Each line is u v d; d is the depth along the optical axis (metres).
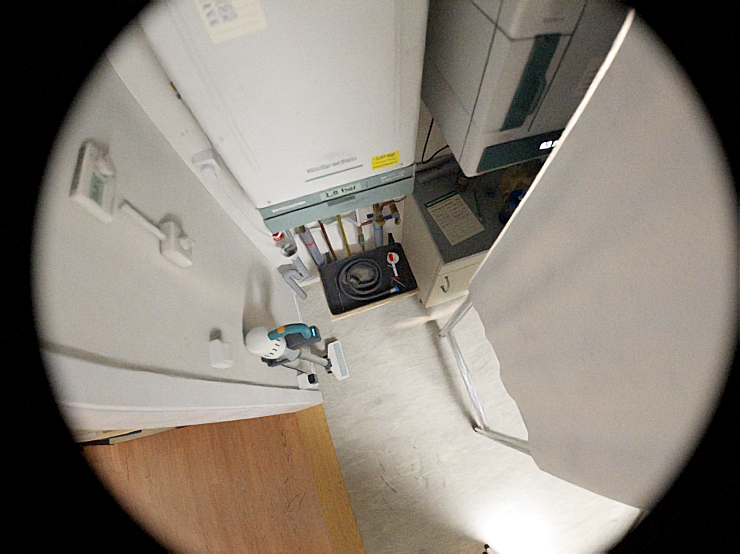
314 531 1.452
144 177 0.636
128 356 0.444
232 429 1.646
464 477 1.548
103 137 0.510
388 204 1.412
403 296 1.560
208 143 0.857
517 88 0.526
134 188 0.588
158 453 1.583
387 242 1.825
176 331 0.602
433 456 1.592
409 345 1.820
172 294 0.629
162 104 0.702
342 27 0.464
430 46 0.691
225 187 1.033
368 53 0.519
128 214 0.532
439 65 0.684
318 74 0.525
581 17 0.419
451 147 0.772
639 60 0.280
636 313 0.398
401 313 1.894
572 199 0.456
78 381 0.320
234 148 0.602
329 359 1.747
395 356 1.797
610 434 0.515
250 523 1.460
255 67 0.474
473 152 0.677
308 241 1.367
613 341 0.445
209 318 0.764
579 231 0.475
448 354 1.797
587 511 1.449
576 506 1.465
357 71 0.545
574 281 0.503
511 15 0.411
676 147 0.282
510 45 0.444
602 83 0.344
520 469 1.554
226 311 0.880
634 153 0.332
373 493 1.525
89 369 0.346
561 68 0.508
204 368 0.663
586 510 1.452
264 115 0.561
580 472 0.609
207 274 0.830
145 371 0.472
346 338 1.839
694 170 0.263
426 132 1.125
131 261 0.522
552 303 0.587
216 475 1.550
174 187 0.773
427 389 1.725
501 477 1.543
